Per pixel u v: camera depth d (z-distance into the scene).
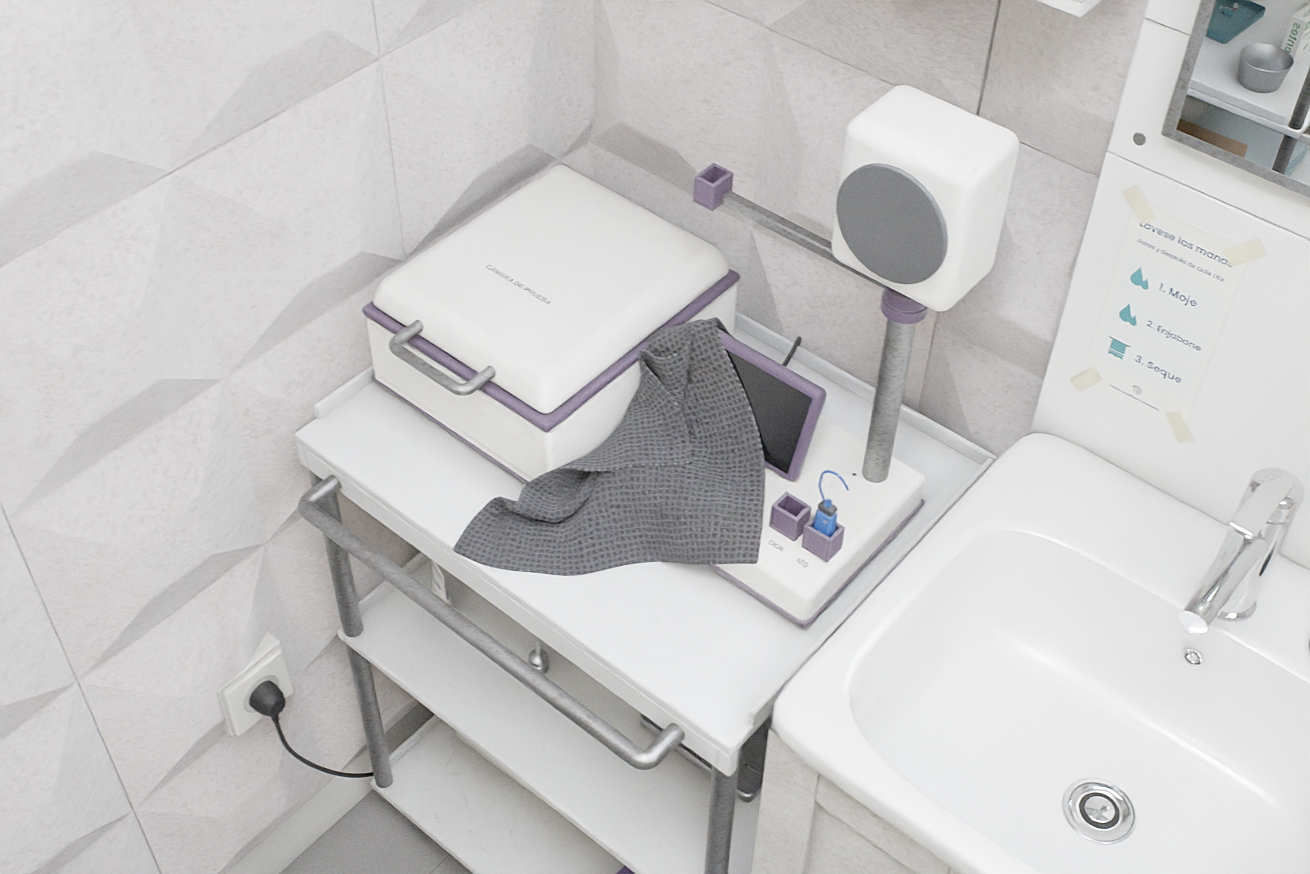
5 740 1.517
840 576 1.394
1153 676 1.405
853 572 1.419
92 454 1.414
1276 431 1.323
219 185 1.376
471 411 1.490
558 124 1.756
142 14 1.234
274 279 1.467
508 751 1.682
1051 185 1.392
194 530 1.537
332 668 1.913
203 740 1.740
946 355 1.602
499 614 1.814
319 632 1.843
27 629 1.454
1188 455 1.403
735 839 1.612
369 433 1.558
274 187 1.416
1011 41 1.336
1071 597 1.425
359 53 1.439
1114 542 1.397
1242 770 1.375
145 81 1.270
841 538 1.376
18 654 1.448
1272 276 1.242
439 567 1.862
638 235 1.553
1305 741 1.326
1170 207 1.270
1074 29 1.258
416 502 1.493
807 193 1.569
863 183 1.189
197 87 1.298
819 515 1.356
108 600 1.507
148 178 1.320
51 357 1.289
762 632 1.391
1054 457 1.471
